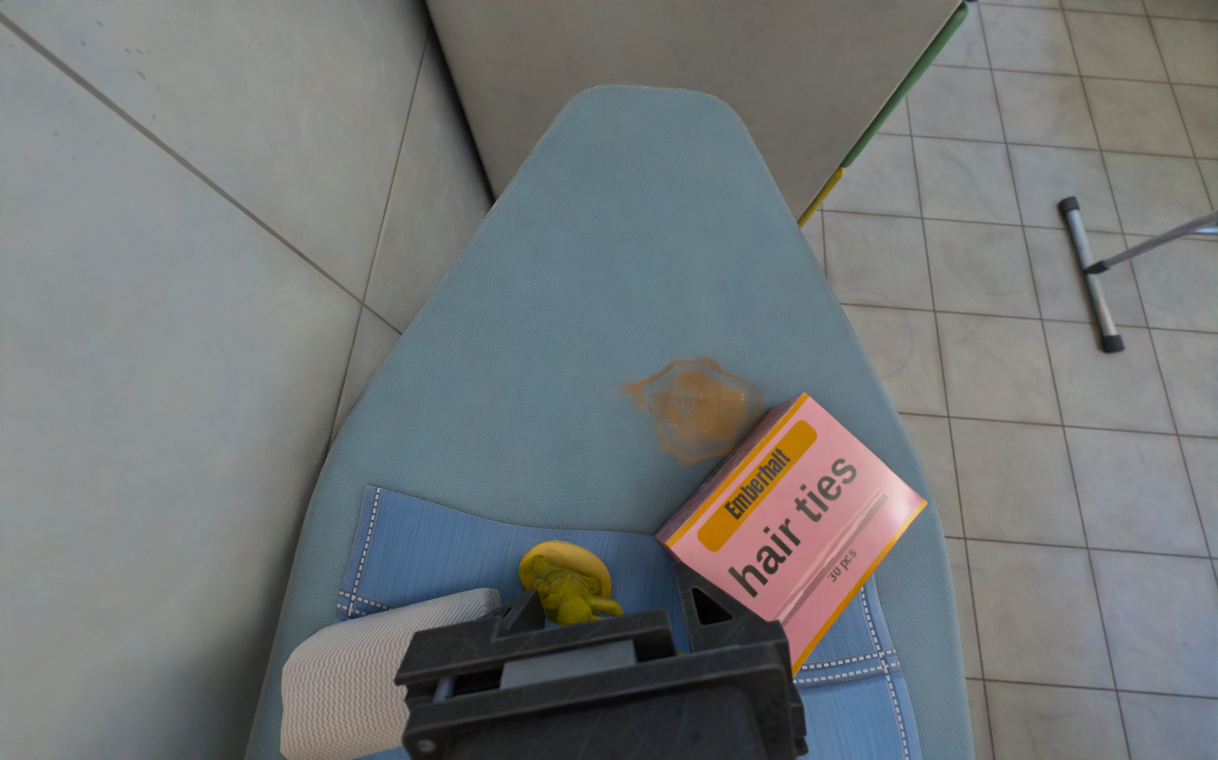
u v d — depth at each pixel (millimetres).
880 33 357
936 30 352
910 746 221
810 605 201
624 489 255
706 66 396
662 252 296
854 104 421
